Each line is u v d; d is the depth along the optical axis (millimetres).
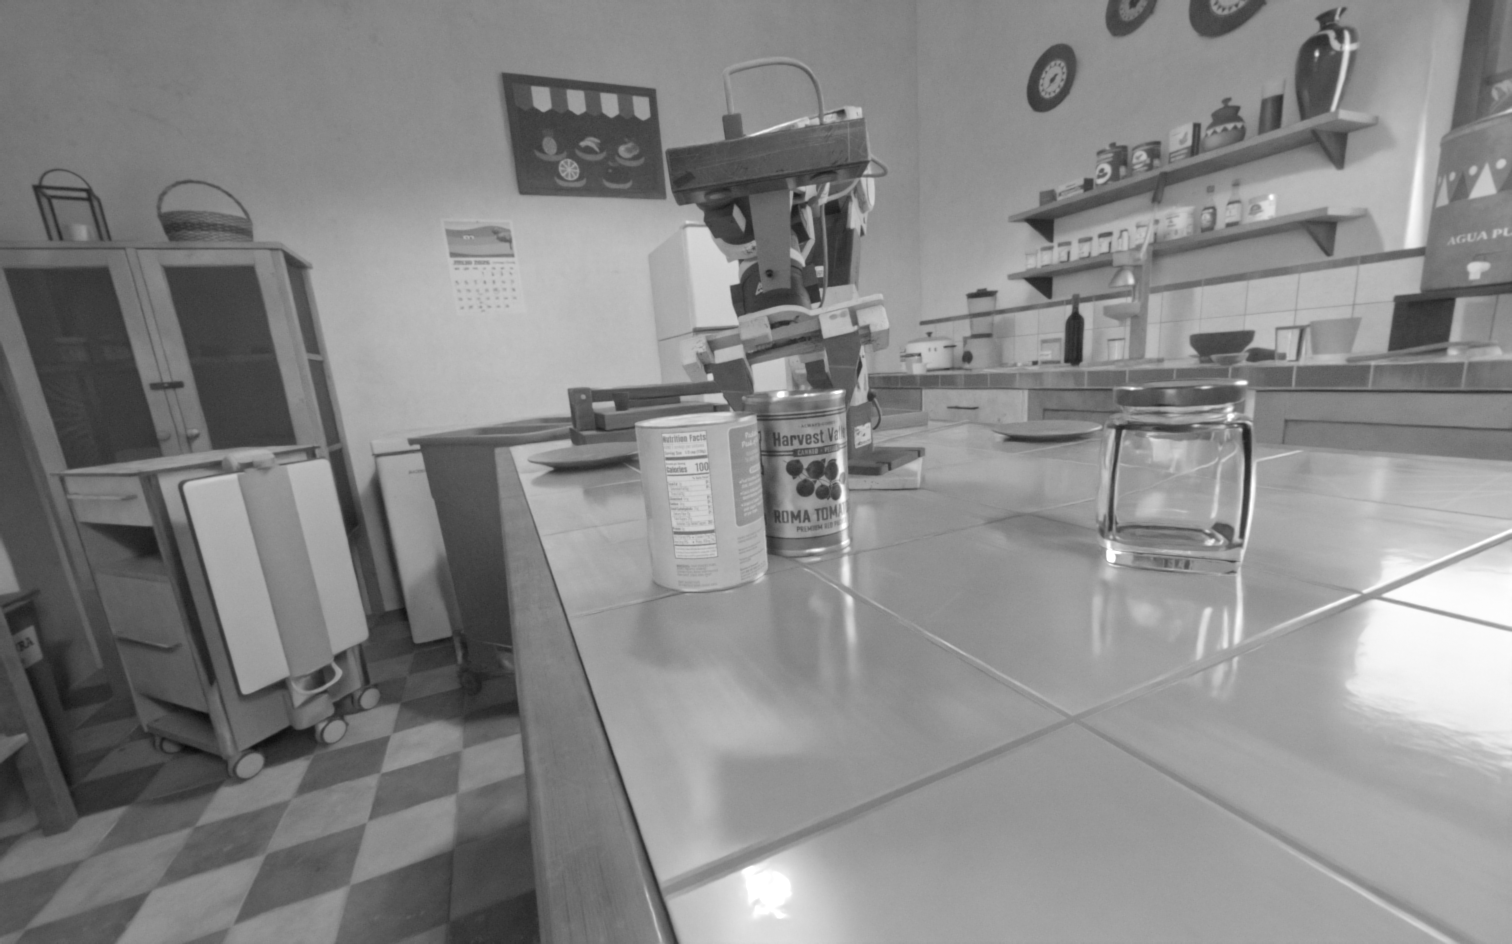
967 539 414
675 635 300
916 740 204
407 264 2619
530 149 2721
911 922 139
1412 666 224
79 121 2150
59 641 2238
